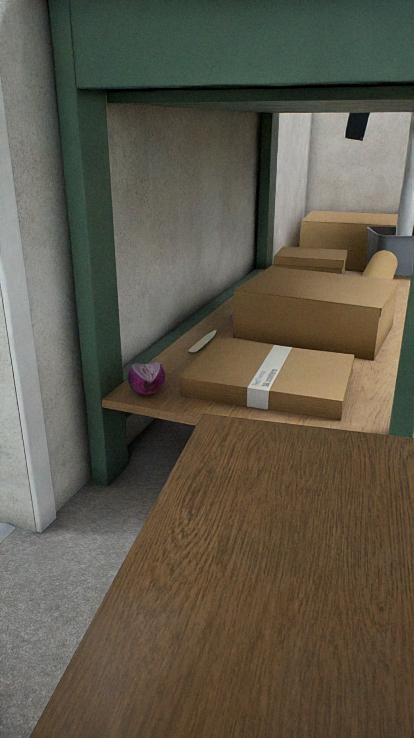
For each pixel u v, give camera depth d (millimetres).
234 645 284
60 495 1089
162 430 1373
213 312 1577
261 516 377
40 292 941
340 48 719
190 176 1434
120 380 1141
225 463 436
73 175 925
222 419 501
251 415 1021
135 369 1074
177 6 772
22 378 911
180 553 345
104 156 969
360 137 1894
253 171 1906
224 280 1794
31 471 975
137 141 1163
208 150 1518
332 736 242
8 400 932
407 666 273
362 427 982
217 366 1129
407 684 265
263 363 1143
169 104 1010
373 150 2542
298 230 2674
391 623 297
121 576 327
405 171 2029
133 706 254
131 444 1313
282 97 848
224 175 1657
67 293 1013
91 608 869
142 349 1325
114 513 1081
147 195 1237
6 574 934
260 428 486
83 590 903
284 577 327
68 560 965
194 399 1080
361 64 717
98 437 1119
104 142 963
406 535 360
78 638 819
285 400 1025
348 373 1099
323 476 420
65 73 866
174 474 422
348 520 374
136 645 284
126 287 1210
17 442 961
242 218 1871
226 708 254
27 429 944
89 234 961
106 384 1091
